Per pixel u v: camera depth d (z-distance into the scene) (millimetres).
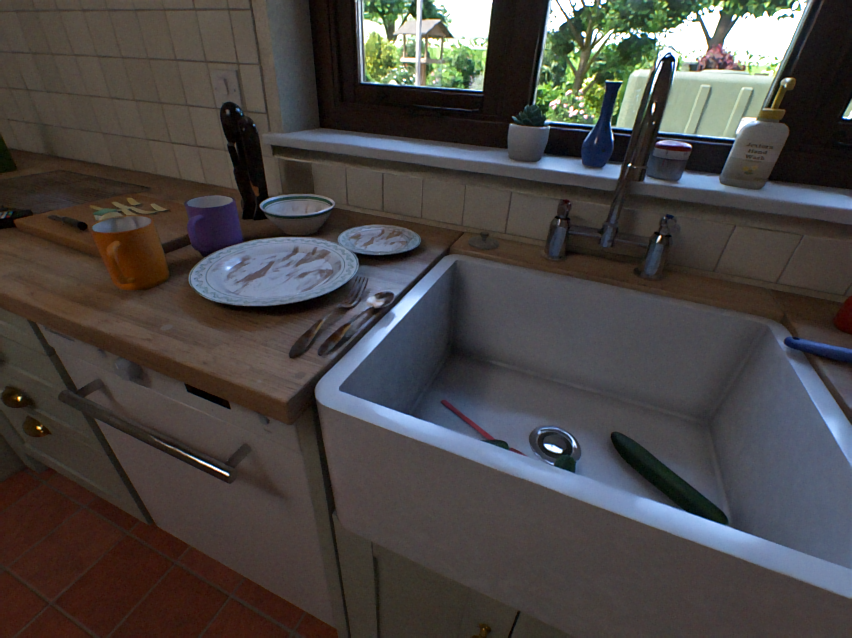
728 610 355
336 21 968
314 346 519
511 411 767
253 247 735
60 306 572
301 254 744
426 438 411
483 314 847
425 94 974
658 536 344
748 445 603
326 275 675
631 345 751
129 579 1081
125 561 1118
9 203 892
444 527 473
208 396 589
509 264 797
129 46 1033
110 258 550
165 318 558
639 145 501
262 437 597
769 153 665
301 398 458
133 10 979
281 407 440
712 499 623
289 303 609
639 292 718
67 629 978
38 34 1138
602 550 382
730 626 365
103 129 1222
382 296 631
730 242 723
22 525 1188
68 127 1282
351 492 519
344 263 694
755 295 708
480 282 814
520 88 871
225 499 779
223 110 809
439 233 901
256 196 895
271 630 1000
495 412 763
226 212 703
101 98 1163
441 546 498
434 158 835
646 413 779
